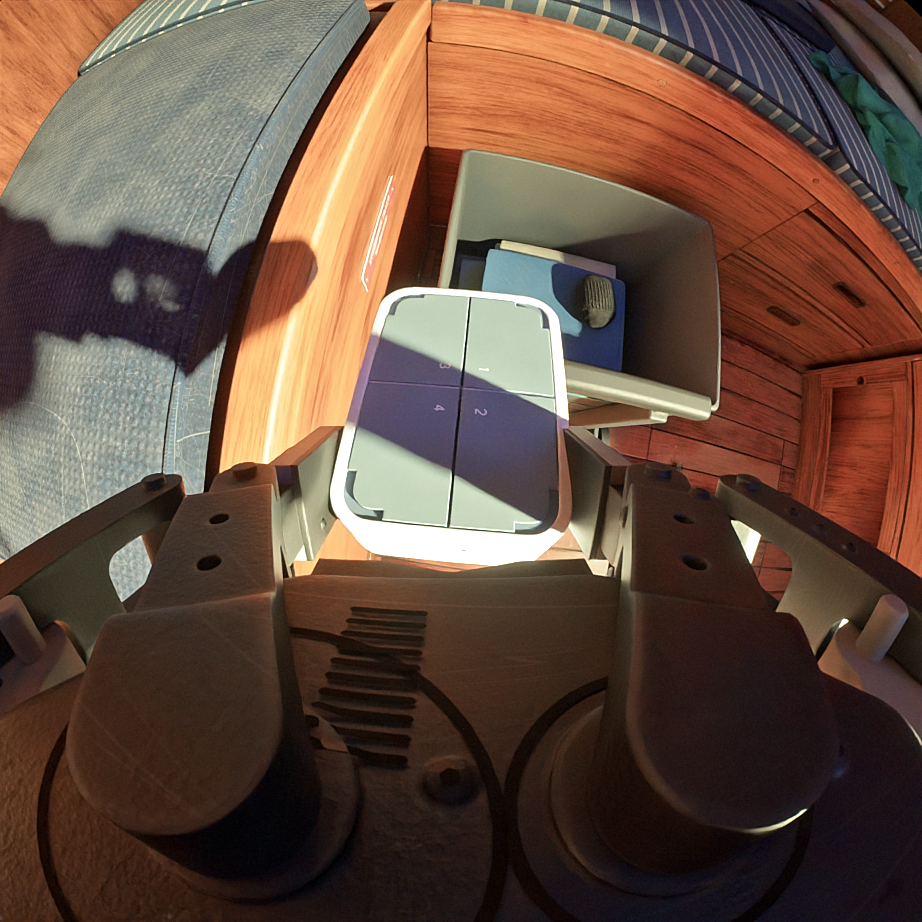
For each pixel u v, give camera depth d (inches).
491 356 4.25
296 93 6.21
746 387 31.23
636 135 12.86
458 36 8.76
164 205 5.93
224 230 6.36
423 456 3.70
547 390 4.07
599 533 2.96
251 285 8.13
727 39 6.18
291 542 2.73
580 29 7.39
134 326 6.19
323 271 8.30
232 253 6.99
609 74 9.35
